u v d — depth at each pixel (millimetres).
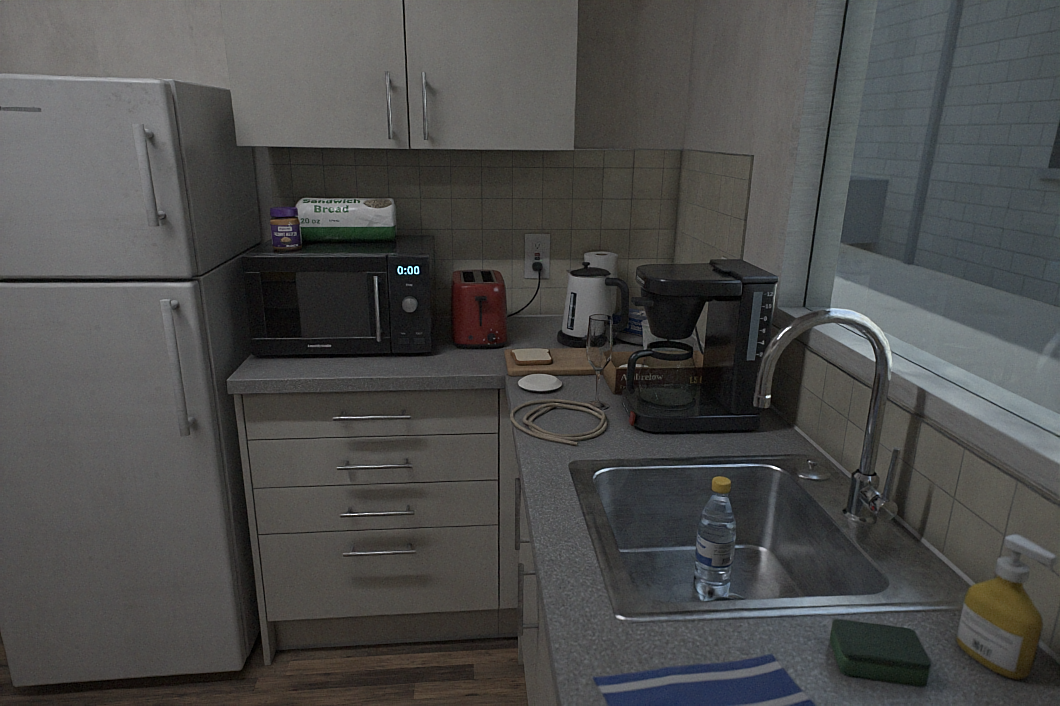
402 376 1850
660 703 803
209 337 1811
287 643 2182
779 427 1558
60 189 1615
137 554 1902
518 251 2393
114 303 1700
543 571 1039
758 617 948
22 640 1948
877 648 851
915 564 1068
